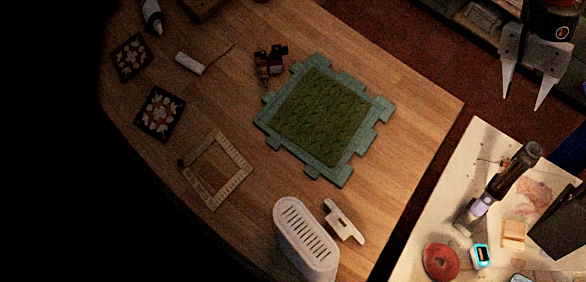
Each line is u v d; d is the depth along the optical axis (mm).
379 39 2192
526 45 734
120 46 598
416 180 986
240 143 752
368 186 903
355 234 800
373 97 1041
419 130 1070
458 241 978
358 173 906
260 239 678
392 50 2204
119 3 626
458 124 2190
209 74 769
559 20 657
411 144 1034
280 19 981
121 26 615
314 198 807
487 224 1048
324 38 1042
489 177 1134
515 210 1119
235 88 804
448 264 903
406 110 1080
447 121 1137
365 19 2208
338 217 795
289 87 893
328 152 870
